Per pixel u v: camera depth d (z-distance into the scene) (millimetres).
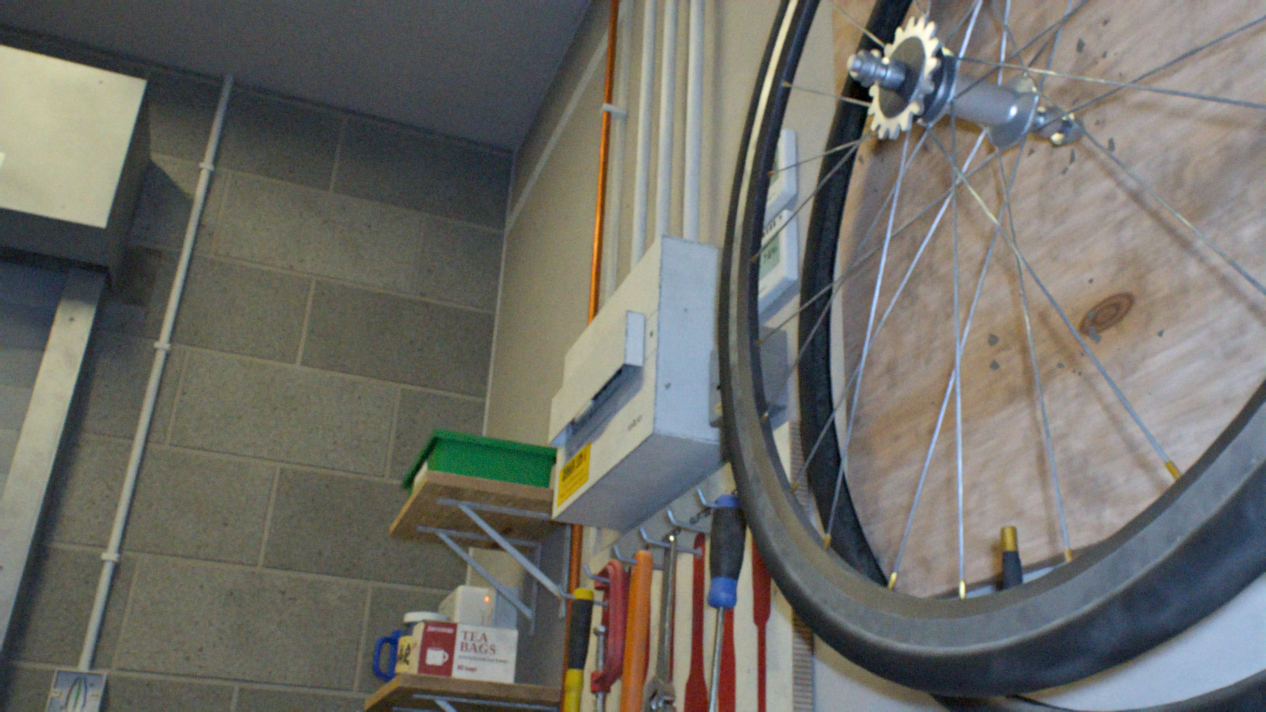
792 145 1167
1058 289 703
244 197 2561
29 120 2141
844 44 1069
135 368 2330
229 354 2413
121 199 2231
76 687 2070
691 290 1217
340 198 2646
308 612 2268
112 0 2429
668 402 1153
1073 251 696
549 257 2221
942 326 819
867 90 969
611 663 1239
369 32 2486
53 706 2046
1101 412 646
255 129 2636
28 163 2109
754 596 1018
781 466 804
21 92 2157
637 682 1153
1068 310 690
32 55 2193
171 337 2380
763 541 770
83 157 2151
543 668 1708
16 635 2071
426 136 2797
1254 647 540
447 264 2679
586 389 1315
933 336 828
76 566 2150
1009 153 780
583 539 1635
